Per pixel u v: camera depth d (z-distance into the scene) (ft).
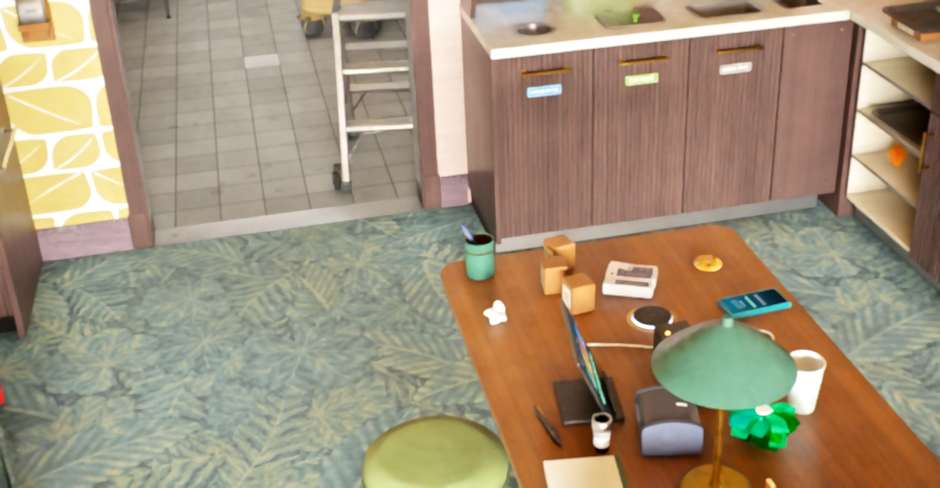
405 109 20.937
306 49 23.934
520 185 15.587
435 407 13.204
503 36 14.981
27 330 14.888
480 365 8.655
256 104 21.397
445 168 17.310
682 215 16.645
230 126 20.536
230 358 14.207
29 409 13.441
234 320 14.959
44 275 16.147
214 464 12.463
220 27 25.379
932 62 13.746
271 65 23.177
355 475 12.226
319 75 22.593
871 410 8.023
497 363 8.670
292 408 13.282
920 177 15.600
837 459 7.588
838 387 8.265
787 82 15.796
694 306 9.262
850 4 15.622
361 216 17.346
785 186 16.520
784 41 15.515
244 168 18.984
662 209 16.237
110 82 15.621
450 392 13.443
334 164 17.985
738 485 7.299
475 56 15.643
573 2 16.120
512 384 8.433
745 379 6.595
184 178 18.732
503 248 16.233
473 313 9.286
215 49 24.131
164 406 13.400
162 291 15.657
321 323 14.825
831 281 15.282
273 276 15.903
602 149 15.633
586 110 15.318
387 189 18.125
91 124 15.858
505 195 15.605
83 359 14.300
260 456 12.553
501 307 9.170
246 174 18.782
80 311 15.283
